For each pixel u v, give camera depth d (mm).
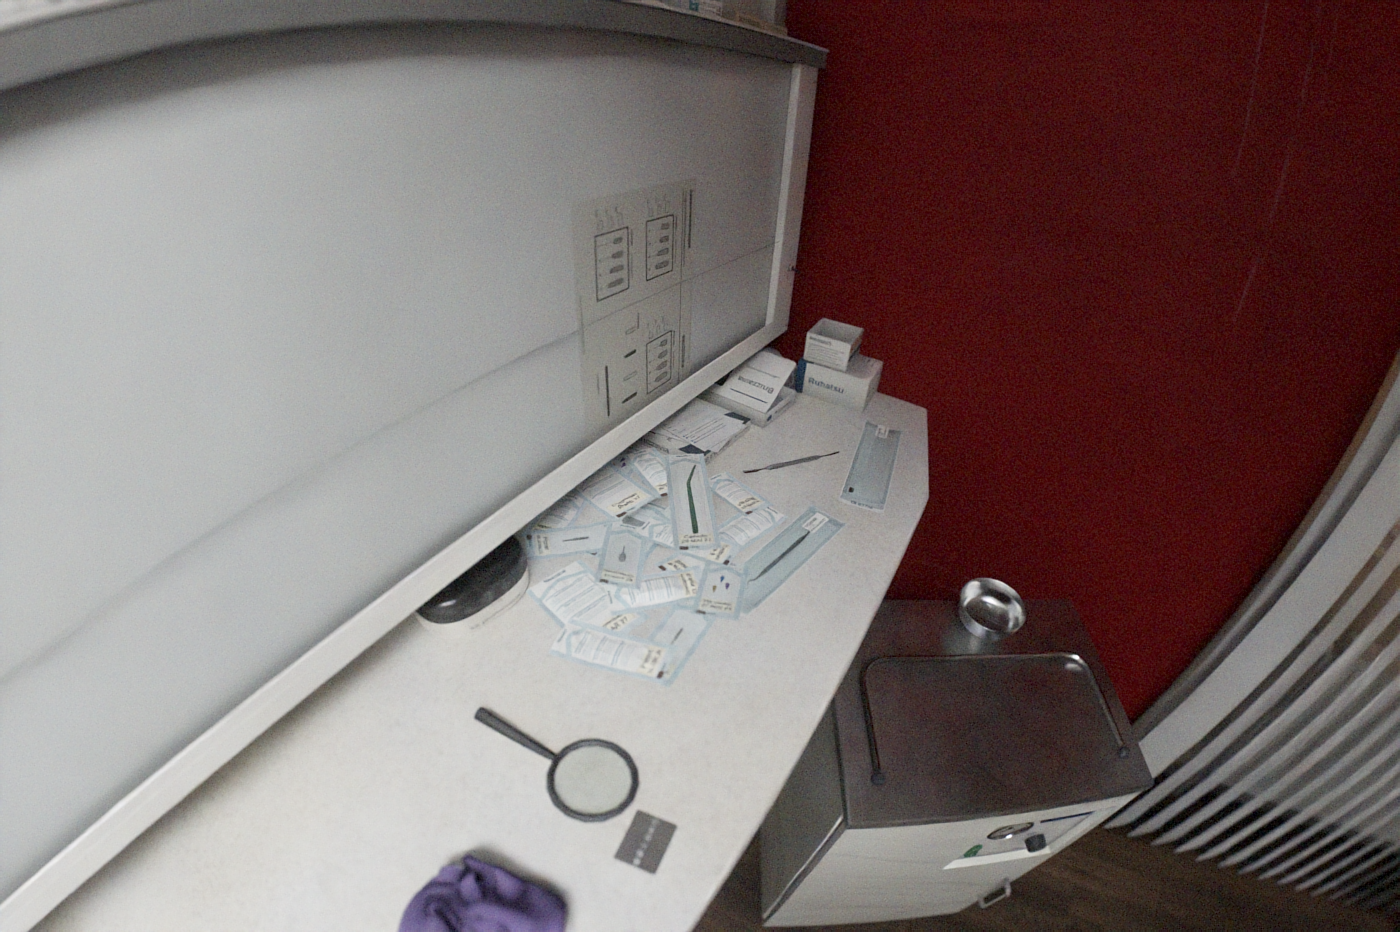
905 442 987
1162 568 946
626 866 422
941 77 783
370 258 370
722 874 422
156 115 203
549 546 726
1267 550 794
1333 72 419
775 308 1017
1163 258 725
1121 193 718
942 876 762
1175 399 809
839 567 735
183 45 188
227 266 280
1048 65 683
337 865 381
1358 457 564
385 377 421
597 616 643
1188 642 967
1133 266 760
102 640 257
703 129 656
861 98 871
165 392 269
